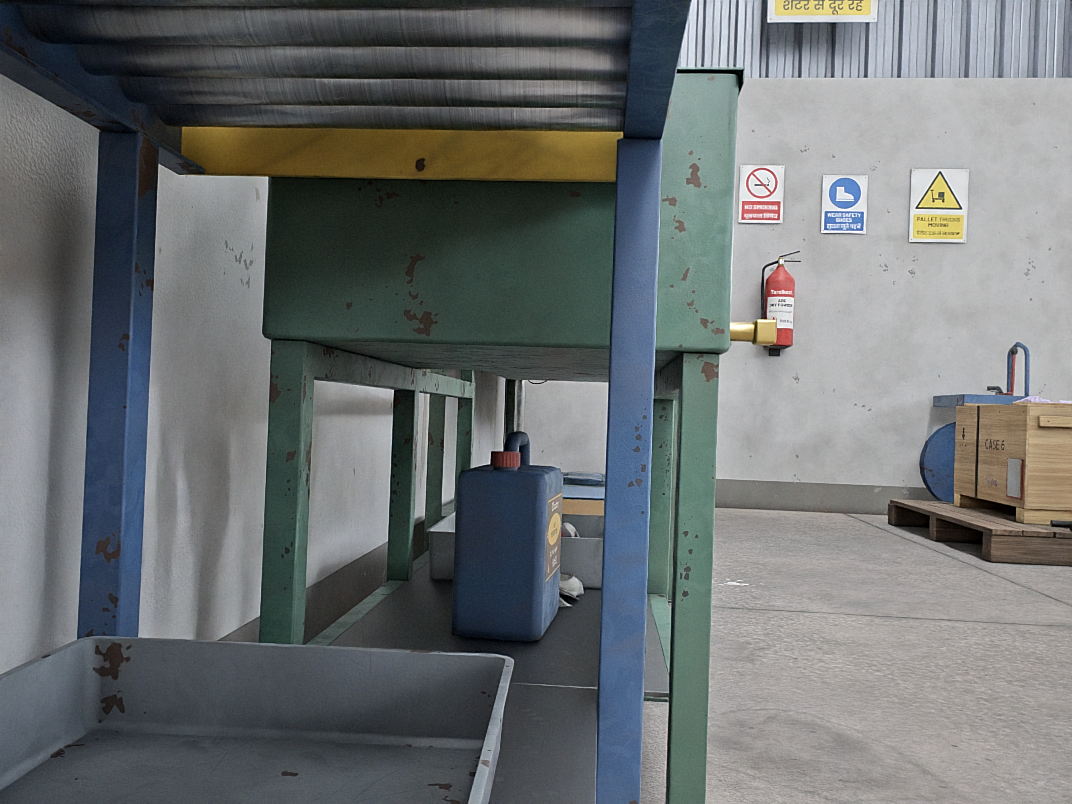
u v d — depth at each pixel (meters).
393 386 1.462
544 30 0.686
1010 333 4.959
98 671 0.691
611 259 0.988
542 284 0.994
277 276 1.018
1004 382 4.957
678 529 0.987
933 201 4.995
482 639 1.230
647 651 1.199
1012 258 4.965
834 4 5.308
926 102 5.017
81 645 0.681
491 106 0.848
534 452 5.159
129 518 0.852
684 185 0.983
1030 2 5.469
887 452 5.000
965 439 4.184
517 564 1.214
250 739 0.673
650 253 0.806
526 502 1.213
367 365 1.297
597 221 0.990
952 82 5.007
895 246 5.016
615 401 0.806
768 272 5.070
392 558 1.630
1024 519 3.589
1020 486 3.610
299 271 1.016
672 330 0.981
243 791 0.583
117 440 0.843
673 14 0.561
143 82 0.851
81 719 0.680
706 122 0.982
